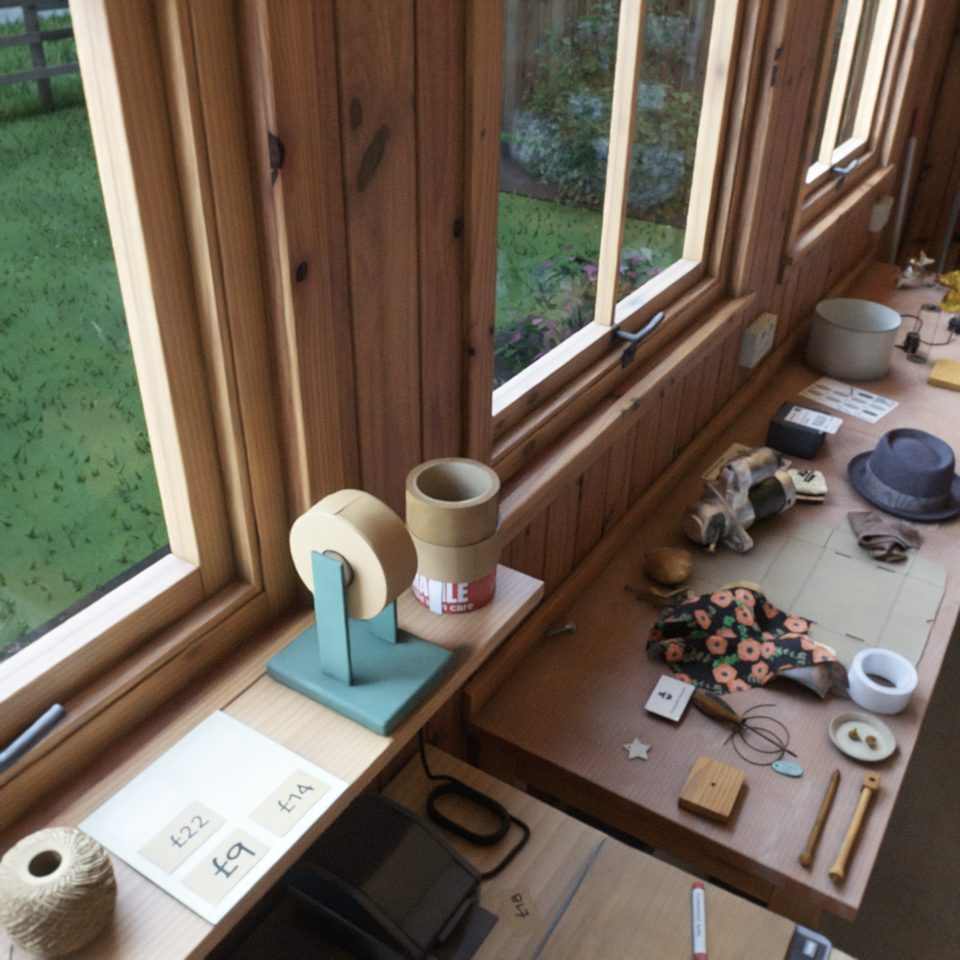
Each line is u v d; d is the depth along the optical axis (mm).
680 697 1527
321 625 889
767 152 1903
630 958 1083
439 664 941
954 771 2508
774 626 1688
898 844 2313
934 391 2494
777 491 1923
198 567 946
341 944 1112
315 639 967
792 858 1290
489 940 1141
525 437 1433
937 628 1697
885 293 3083
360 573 846
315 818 806
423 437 1135
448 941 1066
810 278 2645
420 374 1089
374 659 945
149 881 755
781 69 1817
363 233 919
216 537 951
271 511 965
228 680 946
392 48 869
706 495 1890
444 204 1020
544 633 1644
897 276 3086
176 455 876
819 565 1843
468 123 1002
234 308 832
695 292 1923
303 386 896
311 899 1101
